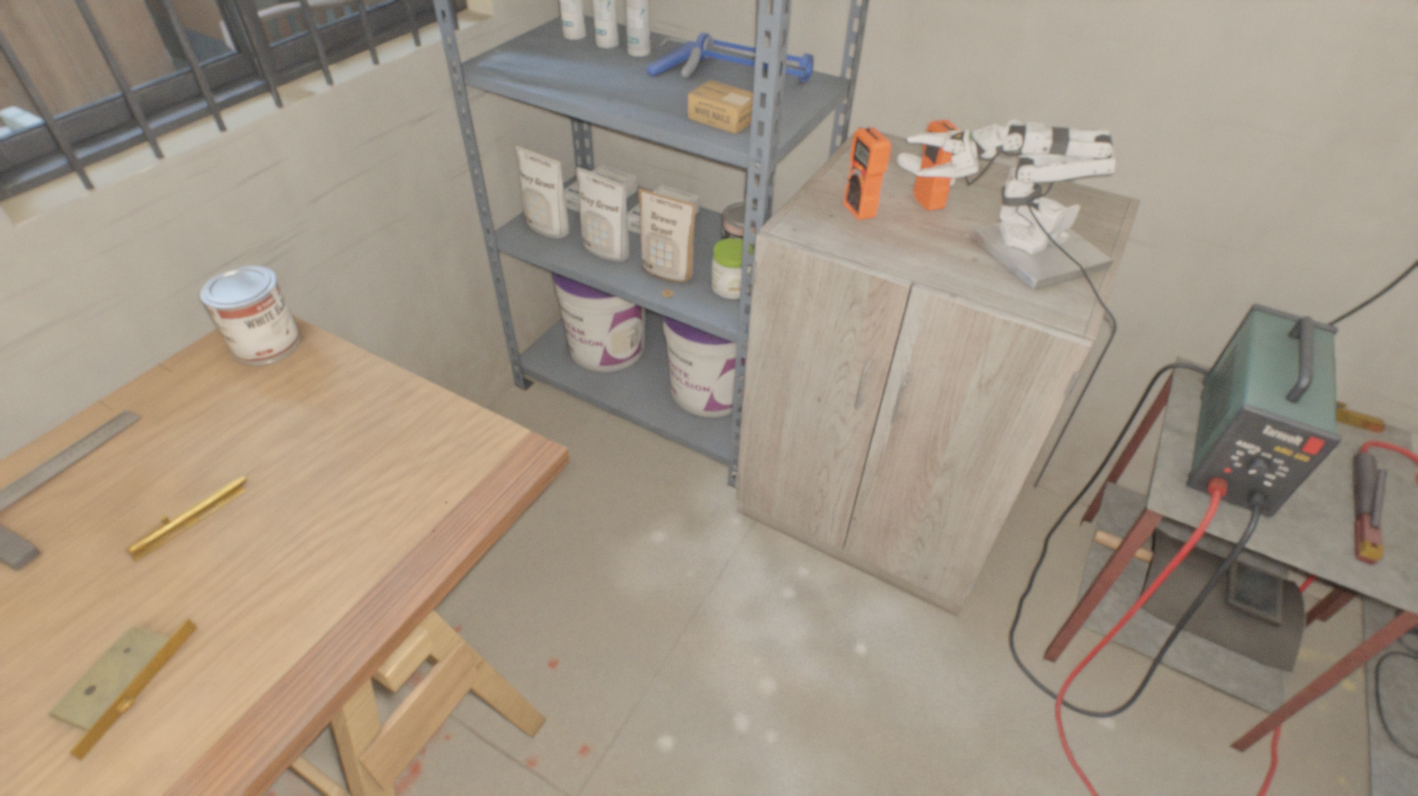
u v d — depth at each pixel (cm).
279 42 140.6
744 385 175.7
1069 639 162.2
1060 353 120.2
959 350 129.5
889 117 164.3
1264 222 140.4
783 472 174.1
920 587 177.3
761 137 133.8
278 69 141.4
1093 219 142.3
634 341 216.1
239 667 89.9
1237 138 134.6
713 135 142.8
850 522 184.6
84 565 99.2
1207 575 160.6
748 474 181.4
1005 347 124.6
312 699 87.4
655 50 171.6
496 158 186.9
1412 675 147.8
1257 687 149.6
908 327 132.0
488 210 184.4
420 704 110.7
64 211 111.7
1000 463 140.0
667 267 177.3
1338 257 137.8
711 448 199.2
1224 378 137.5
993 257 132.8
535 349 225.4
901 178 151.8
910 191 148.2
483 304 203.0
